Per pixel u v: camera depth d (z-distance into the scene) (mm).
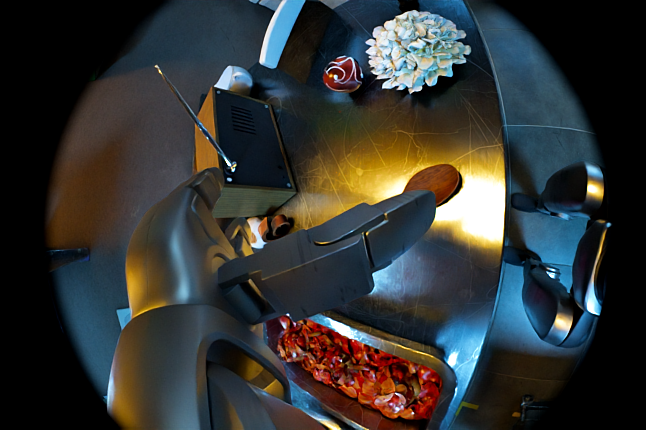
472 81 156
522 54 546
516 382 677
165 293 53
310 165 309
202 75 532
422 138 200
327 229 80
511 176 731
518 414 613
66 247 292
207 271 68
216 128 260
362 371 243
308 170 312
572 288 196
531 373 629
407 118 208
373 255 81
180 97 191
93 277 361
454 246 188
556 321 208
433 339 203
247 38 612
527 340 676
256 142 308
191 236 73
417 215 85
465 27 142
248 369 70
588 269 149
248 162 283
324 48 275
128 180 431
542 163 624
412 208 82
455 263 188
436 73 159
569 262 560
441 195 186
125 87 357
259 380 73
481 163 165
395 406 175
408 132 209
